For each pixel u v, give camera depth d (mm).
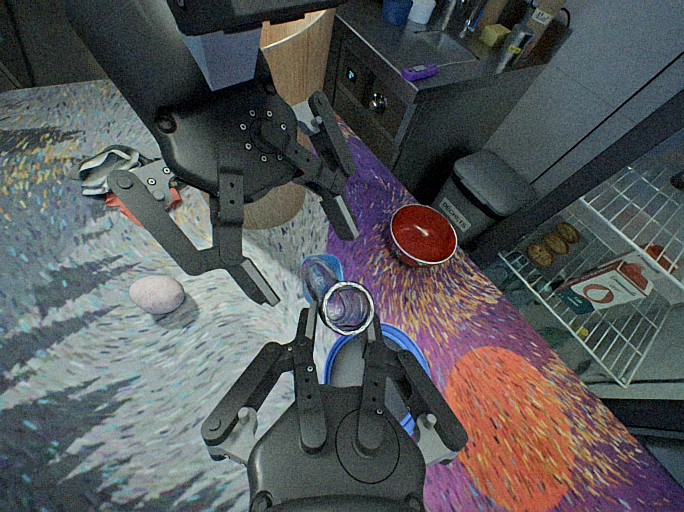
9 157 484
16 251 410
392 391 420
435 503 366
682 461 655
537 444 432
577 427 459
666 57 742
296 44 255
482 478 392
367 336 178
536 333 535
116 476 315
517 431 435
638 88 807
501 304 552
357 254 538
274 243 511
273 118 153
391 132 823
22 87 1230
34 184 469
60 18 1890
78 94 591
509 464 409
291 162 161
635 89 813
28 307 378
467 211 1111
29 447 312
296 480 106
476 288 559
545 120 1032
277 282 474
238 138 142
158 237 123
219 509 320
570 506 398
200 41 92
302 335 176
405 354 166
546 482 407
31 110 544
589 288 726
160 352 385
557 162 1058
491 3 898
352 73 852
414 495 109
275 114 154
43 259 413
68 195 472
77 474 309
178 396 365
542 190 1146
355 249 543
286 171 161
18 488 295
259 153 150
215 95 126
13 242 416
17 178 468
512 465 409
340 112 997
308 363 152
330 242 539
